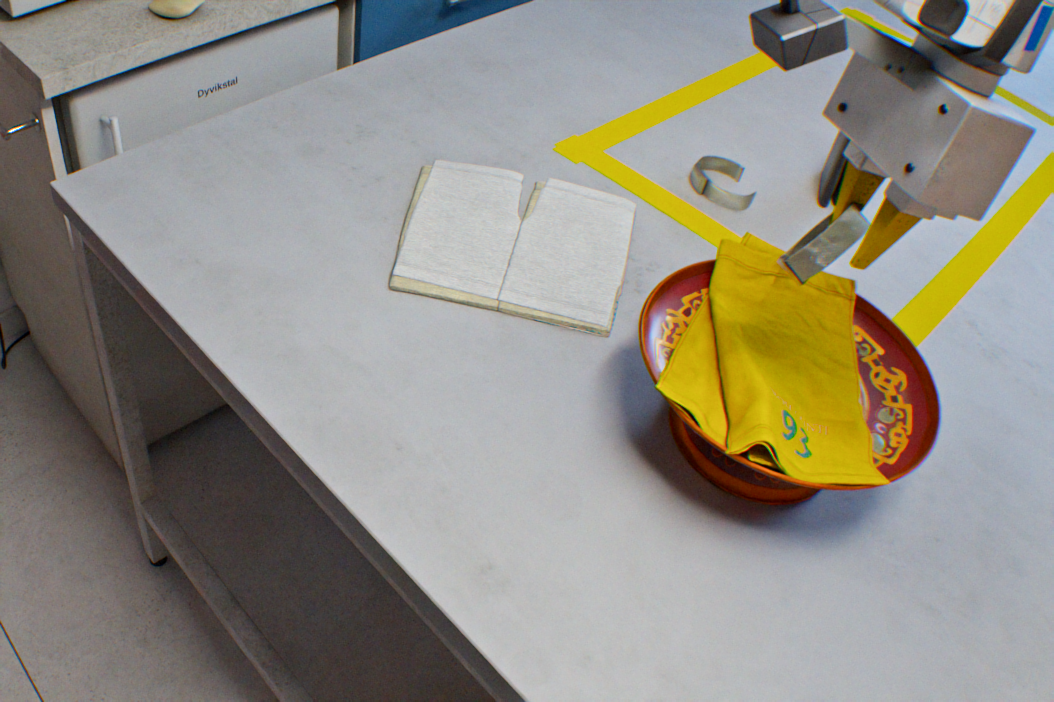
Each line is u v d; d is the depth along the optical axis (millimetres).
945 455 727
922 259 915
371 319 877
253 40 1341
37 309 1839
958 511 685
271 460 1814
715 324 730
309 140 1102
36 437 1878
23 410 1932
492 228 956
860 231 553
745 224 963
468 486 735
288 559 1653
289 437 779
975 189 472
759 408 629
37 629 1569
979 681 578
